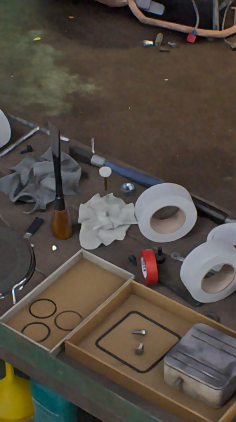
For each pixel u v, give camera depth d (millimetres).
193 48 3639
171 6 3885
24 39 3711
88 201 2071
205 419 1618
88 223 2025
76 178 2128
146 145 3188
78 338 1785
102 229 2027
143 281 1916
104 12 3856
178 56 3598
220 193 2999
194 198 2057
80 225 2044
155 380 1722
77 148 2209
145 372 1734
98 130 3256
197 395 1679
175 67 3541
